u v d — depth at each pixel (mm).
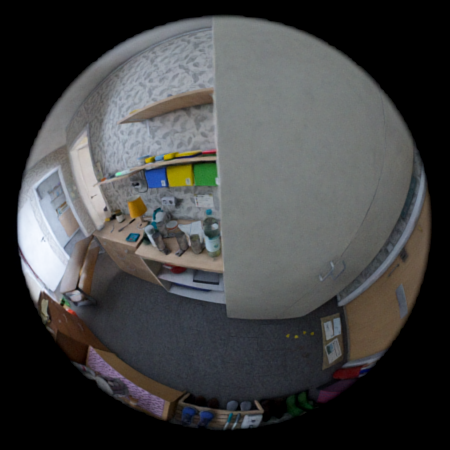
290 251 354
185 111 587
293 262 384
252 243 354
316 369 387
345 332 599
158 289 1331
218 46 66
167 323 999
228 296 635
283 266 403
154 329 913
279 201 265
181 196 992
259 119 172
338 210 243
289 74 95
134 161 833
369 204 201
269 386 391
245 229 327
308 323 894
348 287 880
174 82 437
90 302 875
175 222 1055
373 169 145
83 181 1220
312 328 830
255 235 335
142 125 641
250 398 291
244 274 462
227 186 264
